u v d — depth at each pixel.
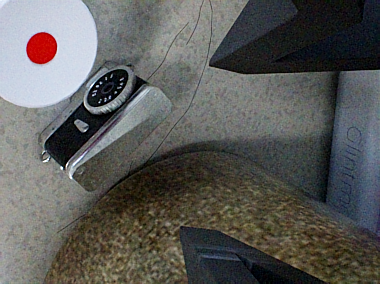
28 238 0.279
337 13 0.106
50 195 0.278
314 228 0.241
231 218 0.247
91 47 0.197
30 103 0.192
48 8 0.186
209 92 0.306
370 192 0.337
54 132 0.259
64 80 0.196
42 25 0.187
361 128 0.331
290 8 0.114
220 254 0.147
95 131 0.245
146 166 0.300
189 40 0.291
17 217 0.273
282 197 0.264
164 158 0.304
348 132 0.339
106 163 0.244
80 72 0.198
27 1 0.182
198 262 0.142
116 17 0.268
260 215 0.248
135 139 0.247
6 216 0.270
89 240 0.266
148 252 0.246
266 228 0.240
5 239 0.273
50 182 0.276
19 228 0.275
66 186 0.281
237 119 0.321
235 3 0.298
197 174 0.277
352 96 0.332
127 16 0.270
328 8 0.104
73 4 0.189
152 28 0.279
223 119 0.316
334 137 0.350
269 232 0.238
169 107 0.250
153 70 0.286
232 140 0.324
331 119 0.358
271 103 0.330
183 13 0.285
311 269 0.219
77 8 0.190
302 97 0.341
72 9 0.190
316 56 0.141
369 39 0.133
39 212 0.278
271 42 0.131
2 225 0.270
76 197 0.285
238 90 0.316
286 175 0.353
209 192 0.264
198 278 0.140
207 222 0.248
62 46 0.192
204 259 0.140
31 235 0.279
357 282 0.212
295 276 0.143
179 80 0.295
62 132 0.256
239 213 0.249
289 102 0.337
